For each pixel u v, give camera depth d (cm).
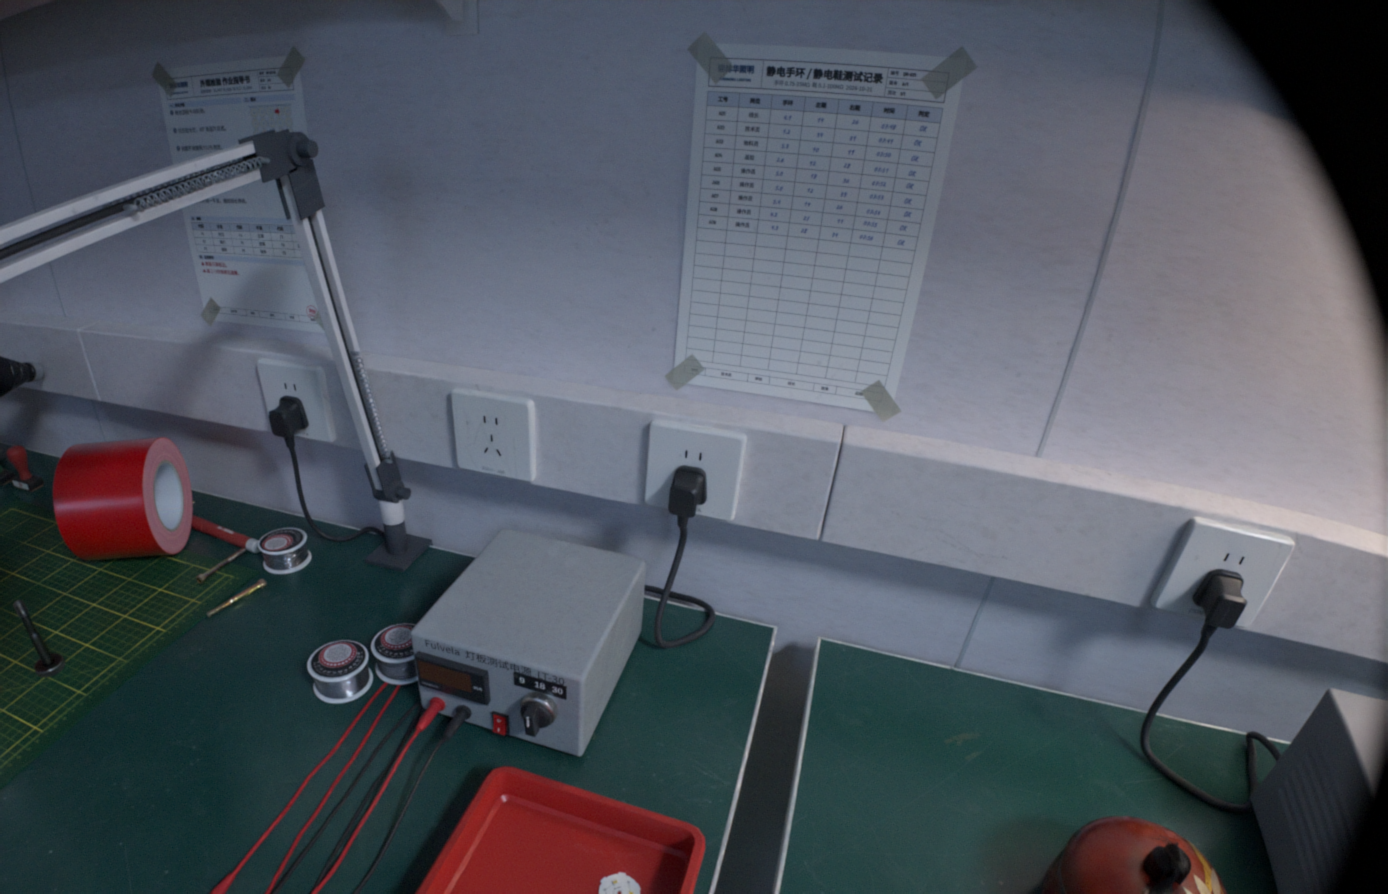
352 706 62.8
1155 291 47.7
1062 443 55.7
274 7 59.3
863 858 50.8
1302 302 43.6
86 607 73.0
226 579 77.6
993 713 62.7
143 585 76.4
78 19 66.1
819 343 58.8
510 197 61.6
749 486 63.5
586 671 53.5
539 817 52.6
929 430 59.2
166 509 82.8
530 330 67.6
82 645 68.0
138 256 80.0
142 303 83.6
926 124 47.9
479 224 63.9
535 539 68.3
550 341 67.5
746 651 69.5
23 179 80.3
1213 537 50.3
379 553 81.6
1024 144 46.3
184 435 93.1
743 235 56.5
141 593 75.2
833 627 72.7
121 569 78.8
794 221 54.6
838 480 60.3
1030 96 44.6
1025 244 49.6
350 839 51.0
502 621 58.1
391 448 76.1
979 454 56.9
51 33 68.0
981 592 64.9
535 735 54.7
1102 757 58.0
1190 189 43.5
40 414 103.3
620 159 56.8
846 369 59.1
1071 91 43.5
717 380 63.5
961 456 56.5
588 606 59.8
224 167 48.4
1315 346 44.6
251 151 49.7
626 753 58.9
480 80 57.2
